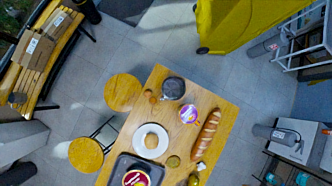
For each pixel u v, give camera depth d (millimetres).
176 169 542
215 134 585
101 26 1461
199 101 586
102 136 1359
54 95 1301
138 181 460
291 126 1396
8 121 883
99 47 1438
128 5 1534
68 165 1252
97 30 1449
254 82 1736
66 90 1333
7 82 801
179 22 1628
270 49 1378
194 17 1671
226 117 601
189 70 1590
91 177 1287
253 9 715
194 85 589
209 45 1393
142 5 1564
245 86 1704
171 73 576
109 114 1395
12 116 911
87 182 1270
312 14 1457
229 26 976
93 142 753
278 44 1235
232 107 611
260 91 1742
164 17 1601
